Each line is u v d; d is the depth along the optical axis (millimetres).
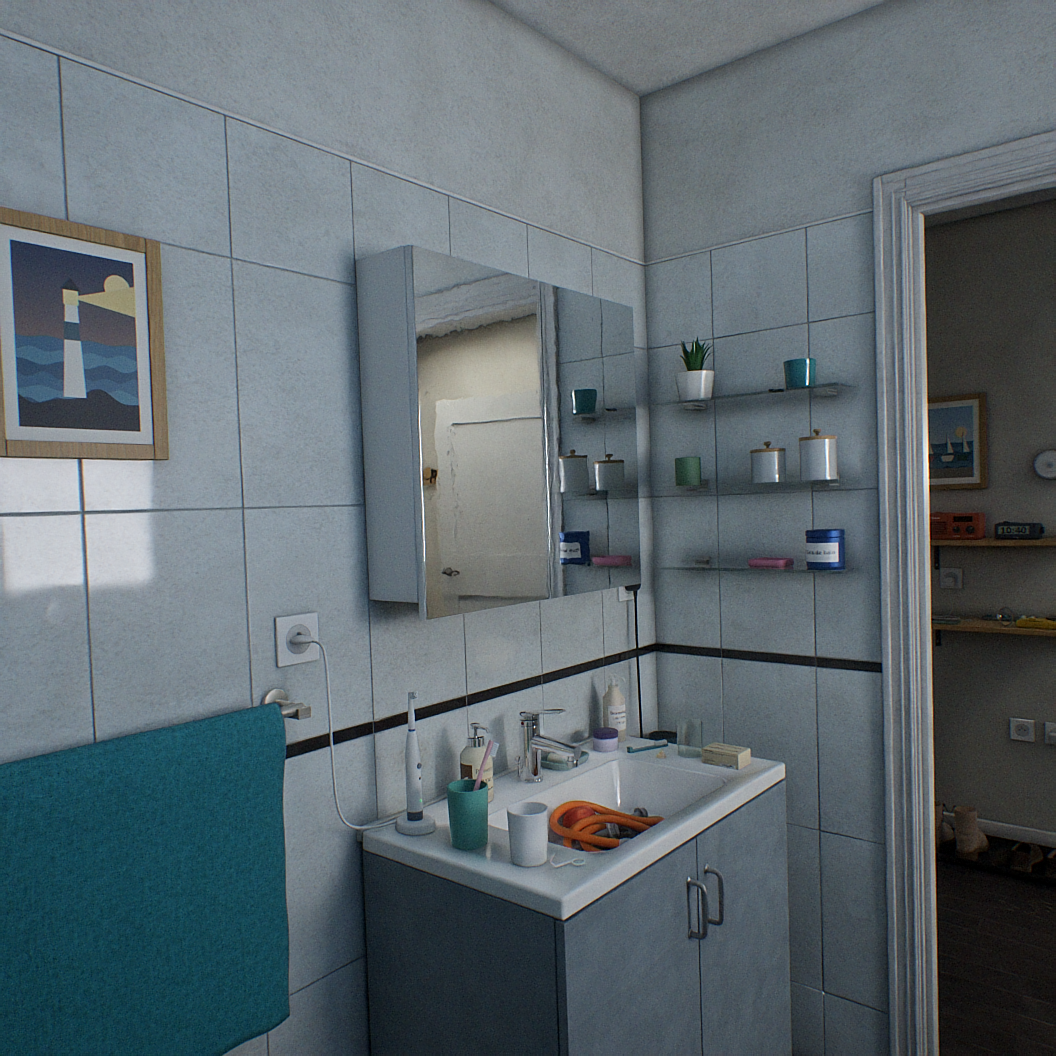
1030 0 1726
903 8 1878
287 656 1444
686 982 1539
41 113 1157
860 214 1957
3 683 1119
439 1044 1448
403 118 1659
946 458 3513
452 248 1758
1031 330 3314
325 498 1512
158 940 1178
